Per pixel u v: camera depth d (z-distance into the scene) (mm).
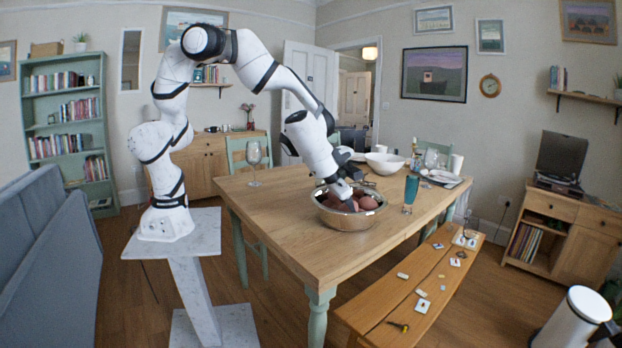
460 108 1958
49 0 1028
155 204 639
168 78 532
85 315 634
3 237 331
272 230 701
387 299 768
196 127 2673
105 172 1848
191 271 737
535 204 1194
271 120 3350
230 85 2639
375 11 2476
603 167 909
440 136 2182
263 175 1246
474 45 1694
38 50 1039
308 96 652
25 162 1279
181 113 618
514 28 1335
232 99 2893
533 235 1233
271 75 575
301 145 579
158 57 2139
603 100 781
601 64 792
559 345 491
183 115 632
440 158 2217
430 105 2214
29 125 1197
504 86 1563
